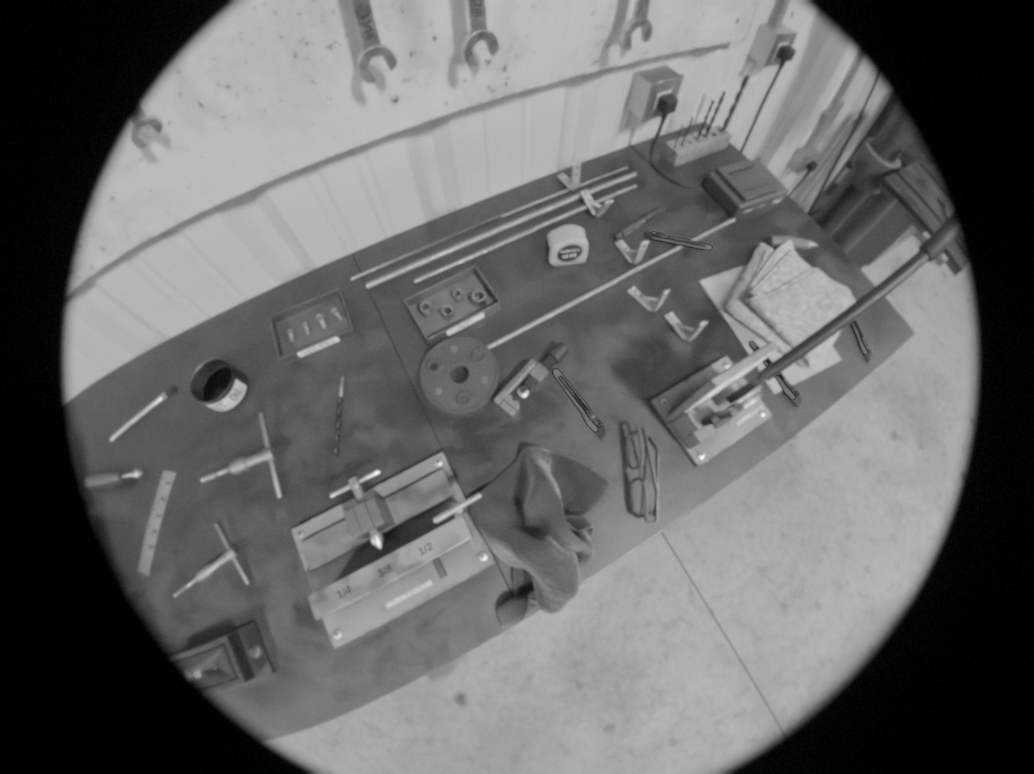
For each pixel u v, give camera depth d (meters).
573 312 0.694
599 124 0.787
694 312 0.697
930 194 0.758
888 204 1.279
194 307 0.653
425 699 1.149
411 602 0.498
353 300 0.699
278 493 0.552
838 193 0.983
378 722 1.113
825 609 1.250
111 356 0.616
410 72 0.497
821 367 0.651
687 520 1.390
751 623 1.243
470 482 0.573
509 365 0.650
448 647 0.485
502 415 0.615
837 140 1.410
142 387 0.624
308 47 0.409
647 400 0.628
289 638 0.481
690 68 0.794
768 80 0.934
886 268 1.894
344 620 0.486
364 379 0.637
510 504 0.557
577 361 0.655
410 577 0.511
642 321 0.688
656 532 0.547
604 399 0.628
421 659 0.478
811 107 1.122
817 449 1.497
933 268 1.917
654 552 1.346
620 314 0.693
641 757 1.075
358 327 0.676
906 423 1.539
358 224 0.702
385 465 0.581
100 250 0.442
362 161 0.609
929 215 0.725
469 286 0.711
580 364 0.653
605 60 0.625
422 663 0.476
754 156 1.204
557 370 0.643
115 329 0.595
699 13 0.617
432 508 0.548
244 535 0.534
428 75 0.513
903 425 1.536
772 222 0.793
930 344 1.708
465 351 0.637
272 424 0.603
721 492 1.431
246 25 0.351
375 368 0.645
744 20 0.668
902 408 1.568
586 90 0.718
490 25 0.493
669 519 0.554
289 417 0.609
